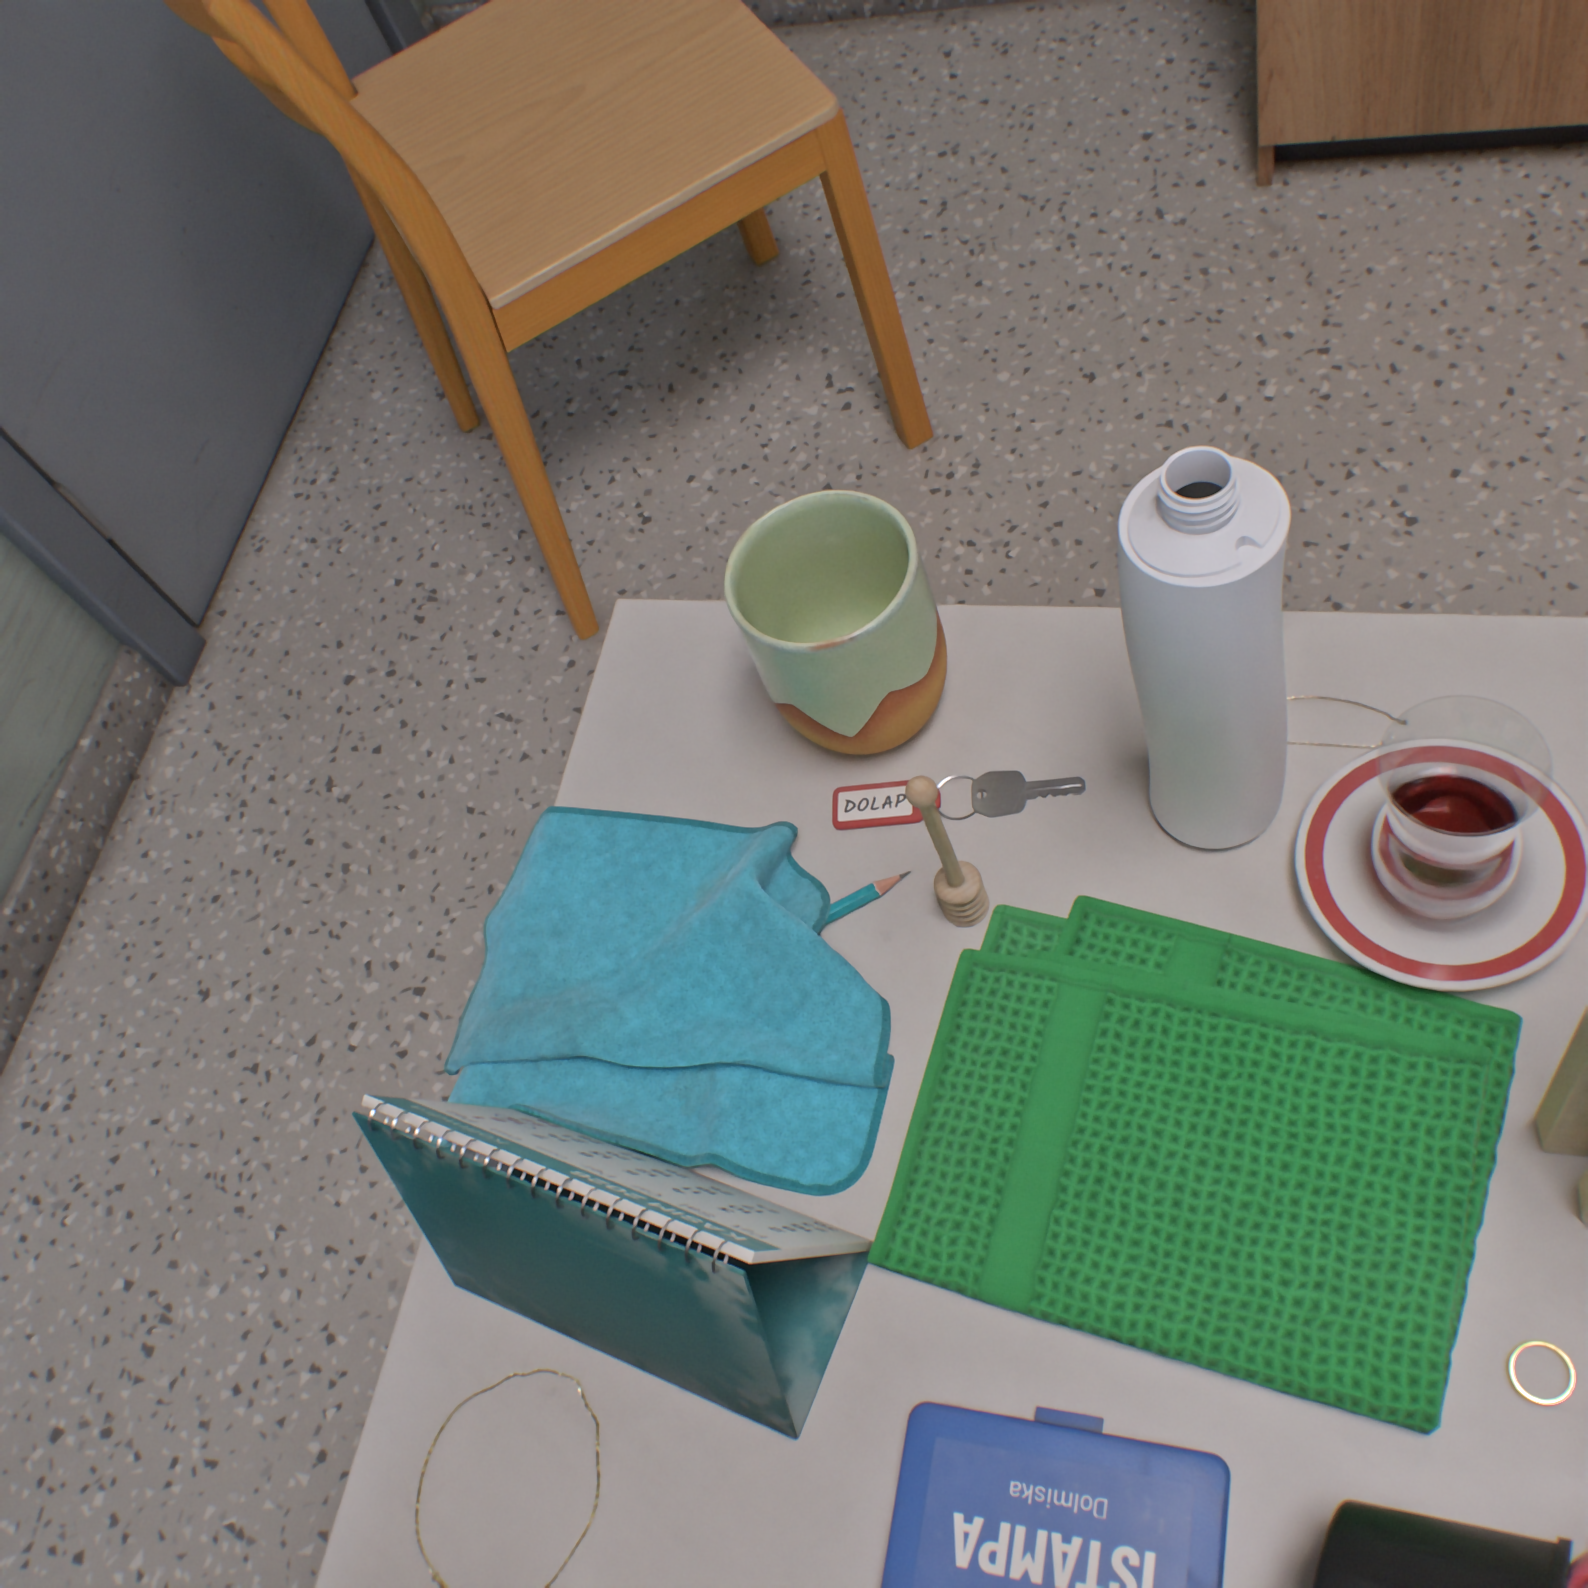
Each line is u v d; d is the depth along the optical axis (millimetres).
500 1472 607
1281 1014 606
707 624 788
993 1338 584
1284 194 1856
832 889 695
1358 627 691
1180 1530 521
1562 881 598
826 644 626
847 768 724
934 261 1953
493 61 1601
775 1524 572
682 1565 573
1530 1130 570
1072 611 735
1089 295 1857
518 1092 683
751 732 748
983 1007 643
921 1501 546
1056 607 739
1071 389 1792
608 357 2021
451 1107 598
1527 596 1512
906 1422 577
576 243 1421
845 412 1865
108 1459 1454
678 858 721
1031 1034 628
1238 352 1755
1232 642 522
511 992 709
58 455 1730
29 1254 1585
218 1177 1572
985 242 1946
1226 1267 565
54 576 1742
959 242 1958
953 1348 586
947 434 1807
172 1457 1439
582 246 1417
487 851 1684
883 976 668
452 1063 711
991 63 2114
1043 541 1696
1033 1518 534
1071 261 1892
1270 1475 538
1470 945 597
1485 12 1604
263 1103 1601
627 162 1461
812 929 677
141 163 1824
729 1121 643
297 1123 1579
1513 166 1786
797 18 2258
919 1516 544
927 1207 607
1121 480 1709
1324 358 1719
